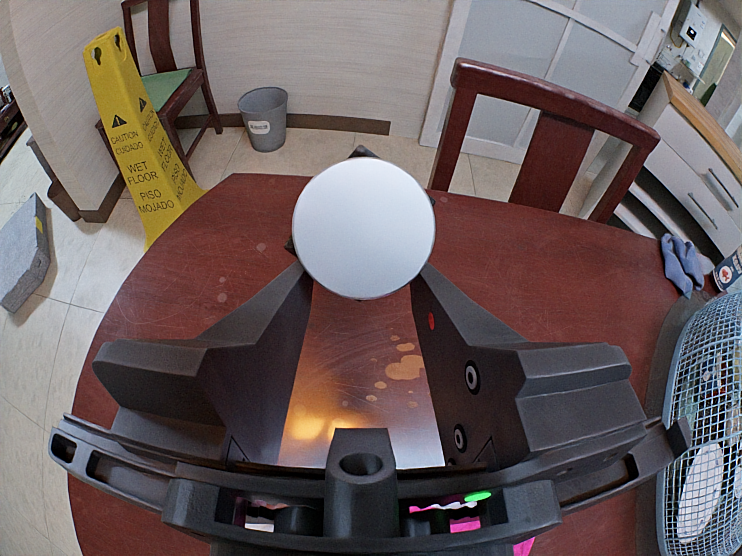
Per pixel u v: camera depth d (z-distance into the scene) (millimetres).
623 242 482
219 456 53
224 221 422
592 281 433
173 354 50
